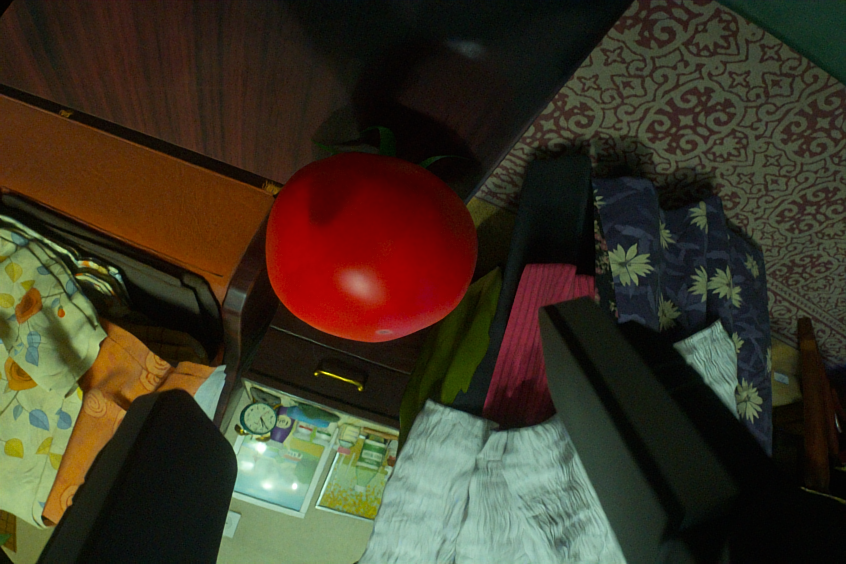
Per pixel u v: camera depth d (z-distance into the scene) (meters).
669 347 0.051
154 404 0.057
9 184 0.684
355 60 0.115
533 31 0.096
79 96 0.149
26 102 0.795
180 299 0.791
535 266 0.614
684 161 0.779
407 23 0.101
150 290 0.800
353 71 0.119
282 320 1.050
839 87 0.532
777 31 0.206
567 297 0.561
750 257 0.823
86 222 0.721
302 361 1.025
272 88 0.131
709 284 0.627
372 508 1.281
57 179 0.725
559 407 0.066
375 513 1.281
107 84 0.140
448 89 0.118
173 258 0.758
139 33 0.116
